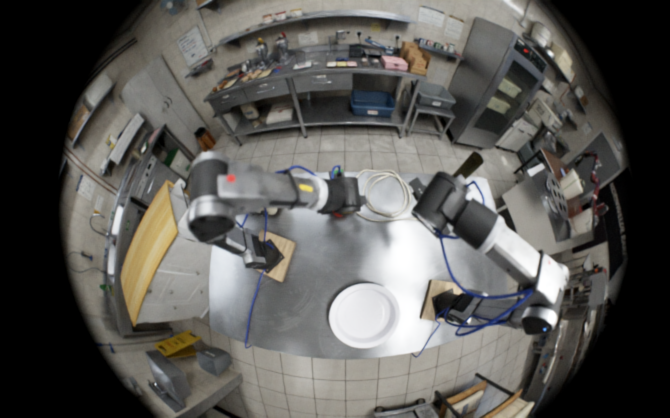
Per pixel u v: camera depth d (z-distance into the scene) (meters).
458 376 0.762
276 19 0.798
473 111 1.283
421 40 1.037
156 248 0.459
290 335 0.405
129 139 0.622
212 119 1.998
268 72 1.125
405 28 1.008
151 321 0.380
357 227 0.555
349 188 0.312
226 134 2.062
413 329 0.408
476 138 1.599
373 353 0.380
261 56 1.106
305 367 0.938
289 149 1.848
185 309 0.752
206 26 0.606
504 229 0.143
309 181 0.257
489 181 1.675
